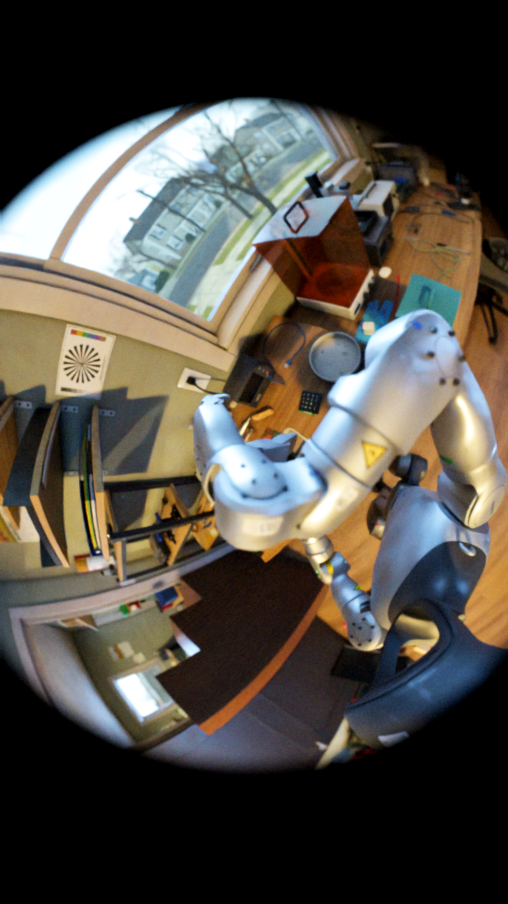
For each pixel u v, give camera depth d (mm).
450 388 72
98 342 327
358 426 93
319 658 721
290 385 573
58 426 332
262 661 438
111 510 494
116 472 584
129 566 945
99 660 860
